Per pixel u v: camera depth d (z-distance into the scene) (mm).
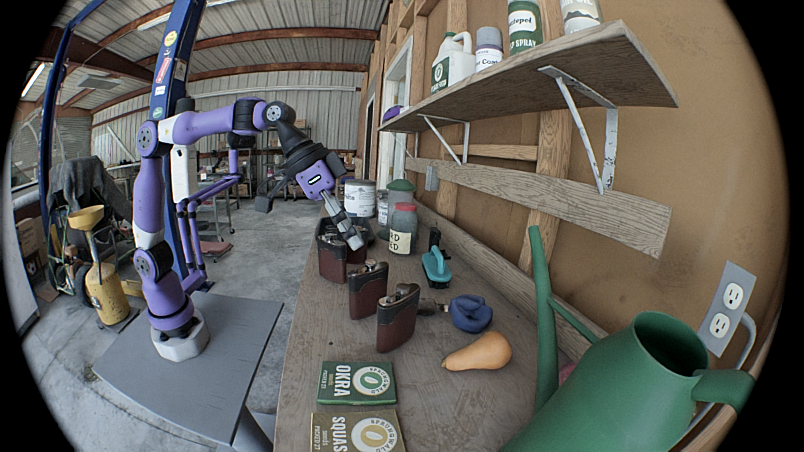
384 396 288
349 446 203
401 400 293
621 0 200
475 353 343
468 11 841
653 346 118
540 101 392
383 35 2863
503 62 282
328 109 5974
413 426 248
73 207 711
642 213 238
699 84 116
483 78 340
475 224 945
